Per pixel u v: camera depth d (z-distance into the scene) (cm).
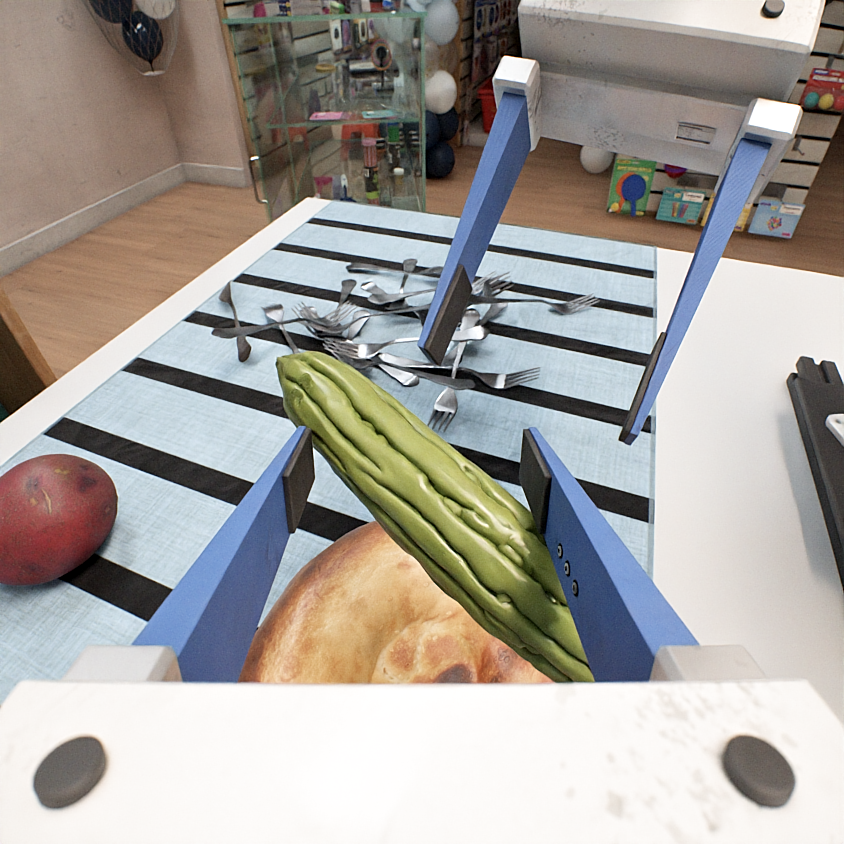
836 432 35.5
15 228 221.0
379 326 53.4
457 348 49.2
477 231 17.9
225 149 285.1
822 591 30.9
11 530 28.2
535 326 52.9
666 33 14.9
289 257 65.8
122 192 266.6
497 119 17.7
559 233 70.0
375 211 76.8
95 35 235.2
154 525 35.4
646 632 8.2
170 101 278.7
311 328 53.4
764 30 13.8
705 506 35.8
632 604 8.8
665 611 8.6
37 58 213.2
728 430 41.4
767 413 42.8
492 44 318.0
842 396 38.8
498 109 17.8
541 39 17.1
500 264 63.3
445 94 263.7
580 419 42.5
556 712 5.0
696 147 18.3
